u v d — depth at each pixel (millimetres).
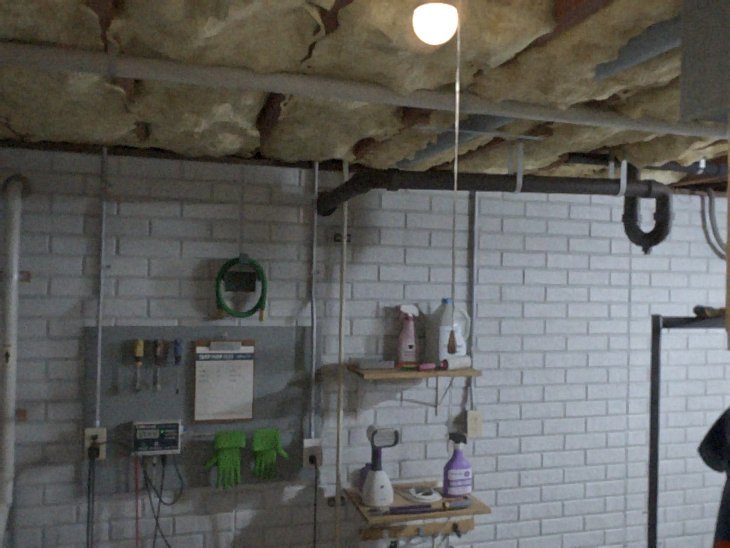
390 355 2712
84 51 1337
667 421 3113
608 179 2235
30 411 2316
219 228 2506
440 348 2605
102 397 2363
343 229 2591
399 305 2673
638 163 2274
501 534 2856
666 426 3116
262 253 2553
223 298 2514
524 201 2893
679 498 3132
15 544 2302
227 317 2519
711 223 3128
